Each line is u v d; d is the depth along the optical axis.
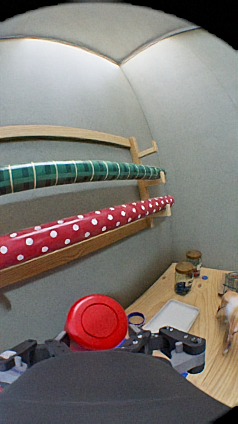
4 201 0.238
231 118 0.227
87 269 0.361
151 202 0.374
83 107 0.336
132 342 0.070
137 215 0.328
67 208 0.324
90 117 0.354
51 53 0.218
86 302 0.140
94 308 0.136
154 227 0.558
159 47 0.204
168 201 0.438
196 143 0.419
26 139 0.252
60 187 0.312
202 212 0.502
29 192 0.269
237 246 0.378
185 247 0.616
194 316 0.299
